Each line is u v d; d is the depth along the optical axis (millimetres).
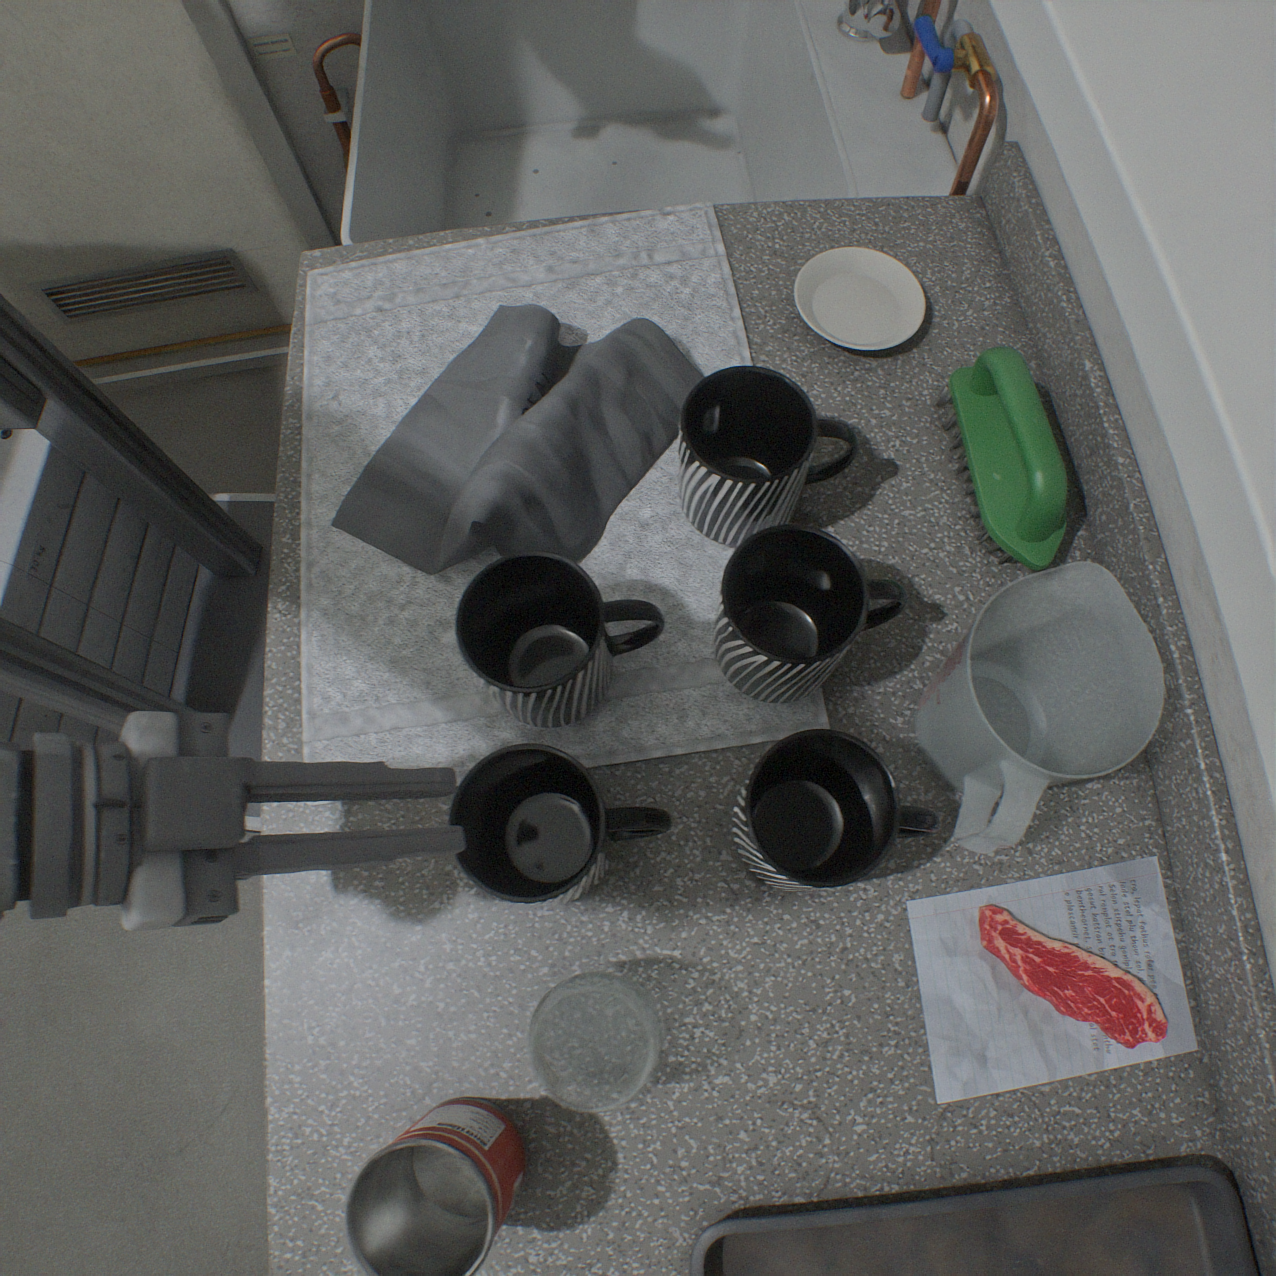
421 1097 491
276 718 565
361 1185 385
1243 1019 447
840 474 610
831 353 642
